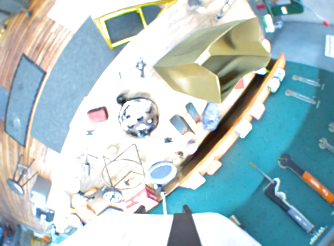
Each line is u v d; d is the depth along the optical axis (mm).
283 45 623
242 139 599
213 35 215
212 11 398
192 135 688
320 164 231
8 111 633
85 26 763
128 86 454
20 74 596
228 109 706
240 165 535
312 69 364
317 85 326
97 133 485
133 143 576
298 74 448
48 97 908
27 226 1293
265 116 550
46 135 1049
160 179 755
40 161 1114
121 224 56
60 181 498
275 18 599
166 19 372
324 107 277
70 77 948
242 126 564
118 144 549
